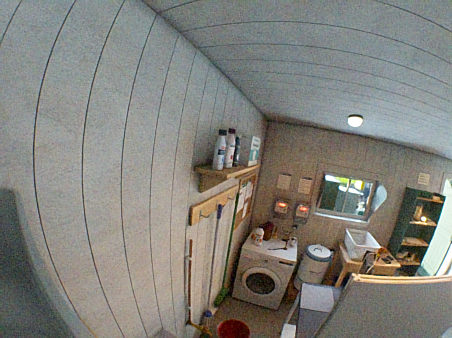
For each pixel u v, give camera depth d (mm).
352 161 1906
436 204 1407
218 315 1466
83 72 243
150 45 393
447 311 228
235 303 1694
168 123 559
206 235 1018
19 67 102
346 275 1923
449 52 199
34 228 167
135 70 377
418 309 306
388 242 1745
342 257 1721
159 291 596
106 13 230
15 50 79
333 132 1965
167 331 583
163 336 543
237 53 615
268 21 393
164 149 566
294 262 1555
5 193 65
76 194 278
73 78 225
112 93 332
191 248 796
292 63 621
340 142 1944
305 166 2084
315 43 448
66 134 241
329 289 1147
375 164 1814
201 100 722
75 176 274
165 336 547
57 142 223
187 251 814
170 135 582
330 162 1990
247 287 1676
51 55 158
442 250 1551
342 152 1941
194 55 596
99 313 285
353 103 889
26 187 158
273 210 2221
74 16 164
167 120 551
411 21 201
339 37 382
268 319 1480
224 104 943
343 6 261
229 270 1740
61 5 123
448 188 1846
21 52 94
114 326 324
